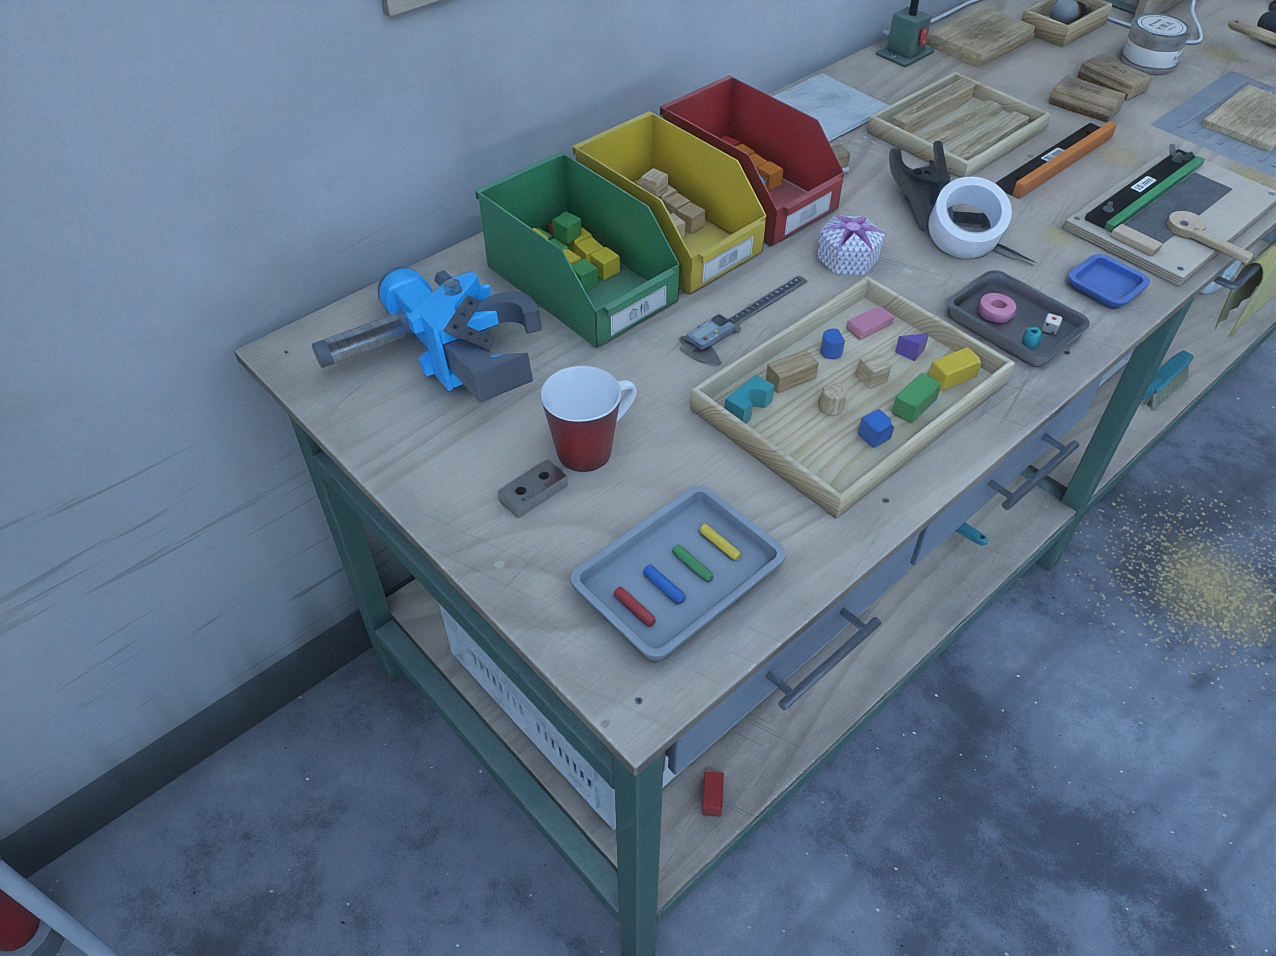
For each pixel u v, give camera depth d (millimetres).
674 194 1514
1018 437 1228
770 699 1667
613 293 1401
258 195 1248
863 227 1434
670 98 1659
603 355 1321
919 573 1842
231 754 1799
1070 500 1941
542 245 1293
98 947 1122
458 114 1386
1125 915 1625
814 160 1531
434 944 1588
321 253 1360
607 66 1524
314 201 1307
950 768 1793
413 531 1123
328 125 1260
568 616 1049
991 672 1924
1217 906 1635
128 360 1252
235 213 1240
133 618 1495
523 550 1106
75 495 1309
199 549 1508
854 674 1700
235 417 1416
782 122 1540
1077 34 1935
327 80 1224
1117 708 1875
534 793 1568
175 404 1336
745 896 1641
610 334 1328
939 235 1455
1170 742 1829
